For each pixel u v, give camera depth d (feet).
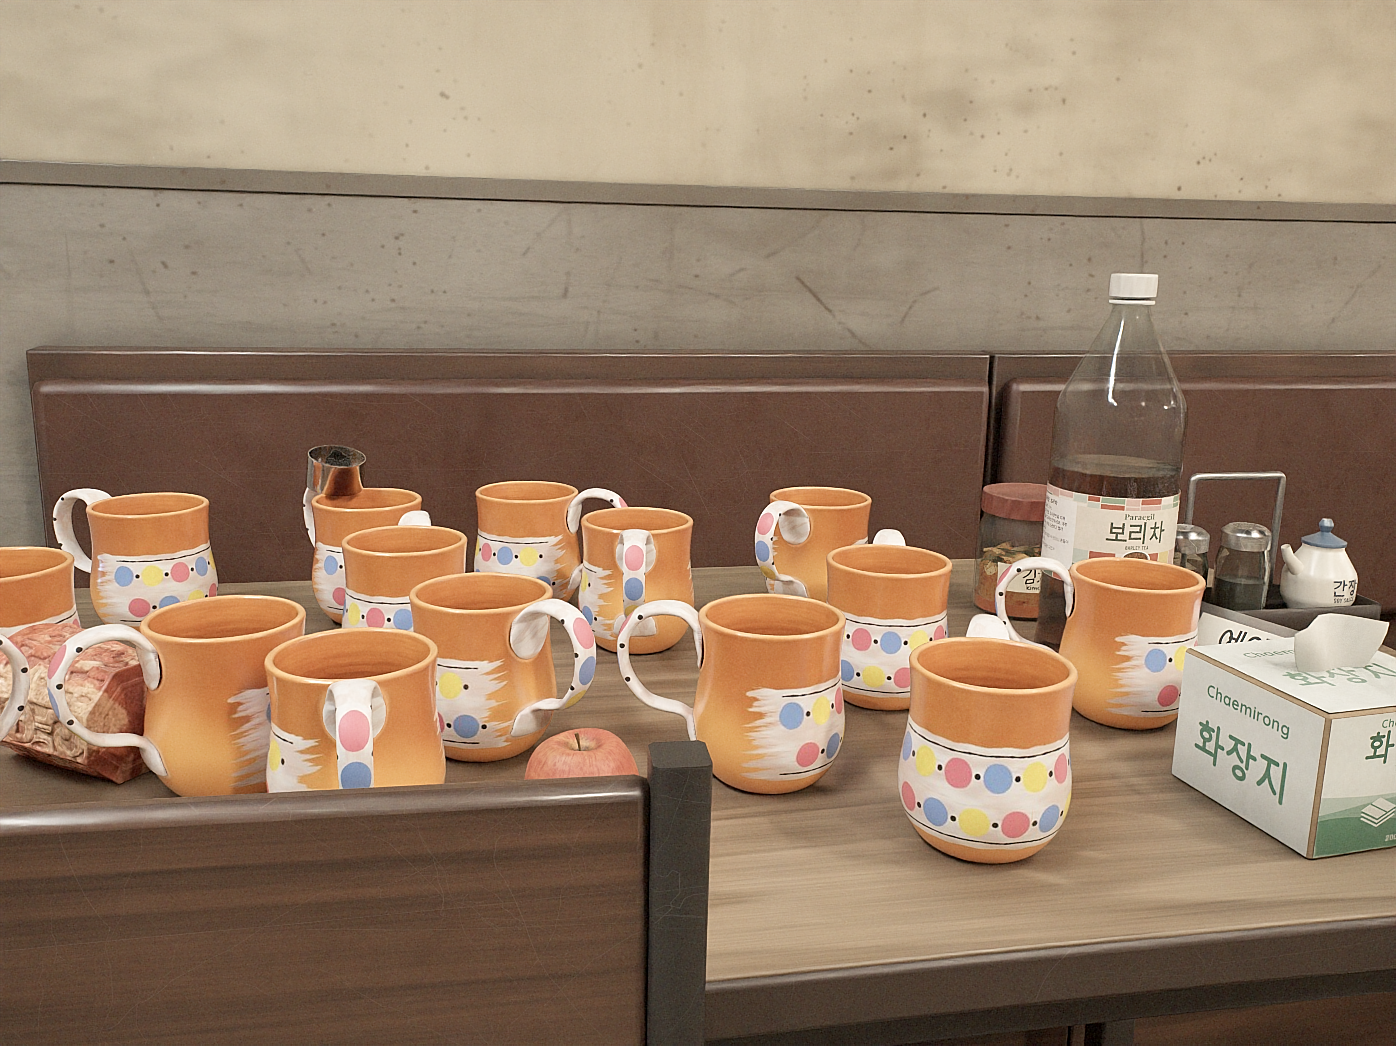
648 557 3.148
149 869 1.438
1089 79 5.433
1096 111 5.472
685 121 5.107
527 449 4.965
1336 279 5.901
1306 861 2.265
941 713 2.157
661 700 2.525
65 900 1.430
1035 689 2.106
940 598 2.865
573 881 1.528
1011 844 2.161
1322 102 5.690
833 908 2.062
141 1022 1.479
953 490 5.402
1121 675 2.768
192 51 4.671
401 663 2.331
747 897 2.089
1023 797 2.136
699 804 1.511
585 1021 1.575
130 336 4.838
